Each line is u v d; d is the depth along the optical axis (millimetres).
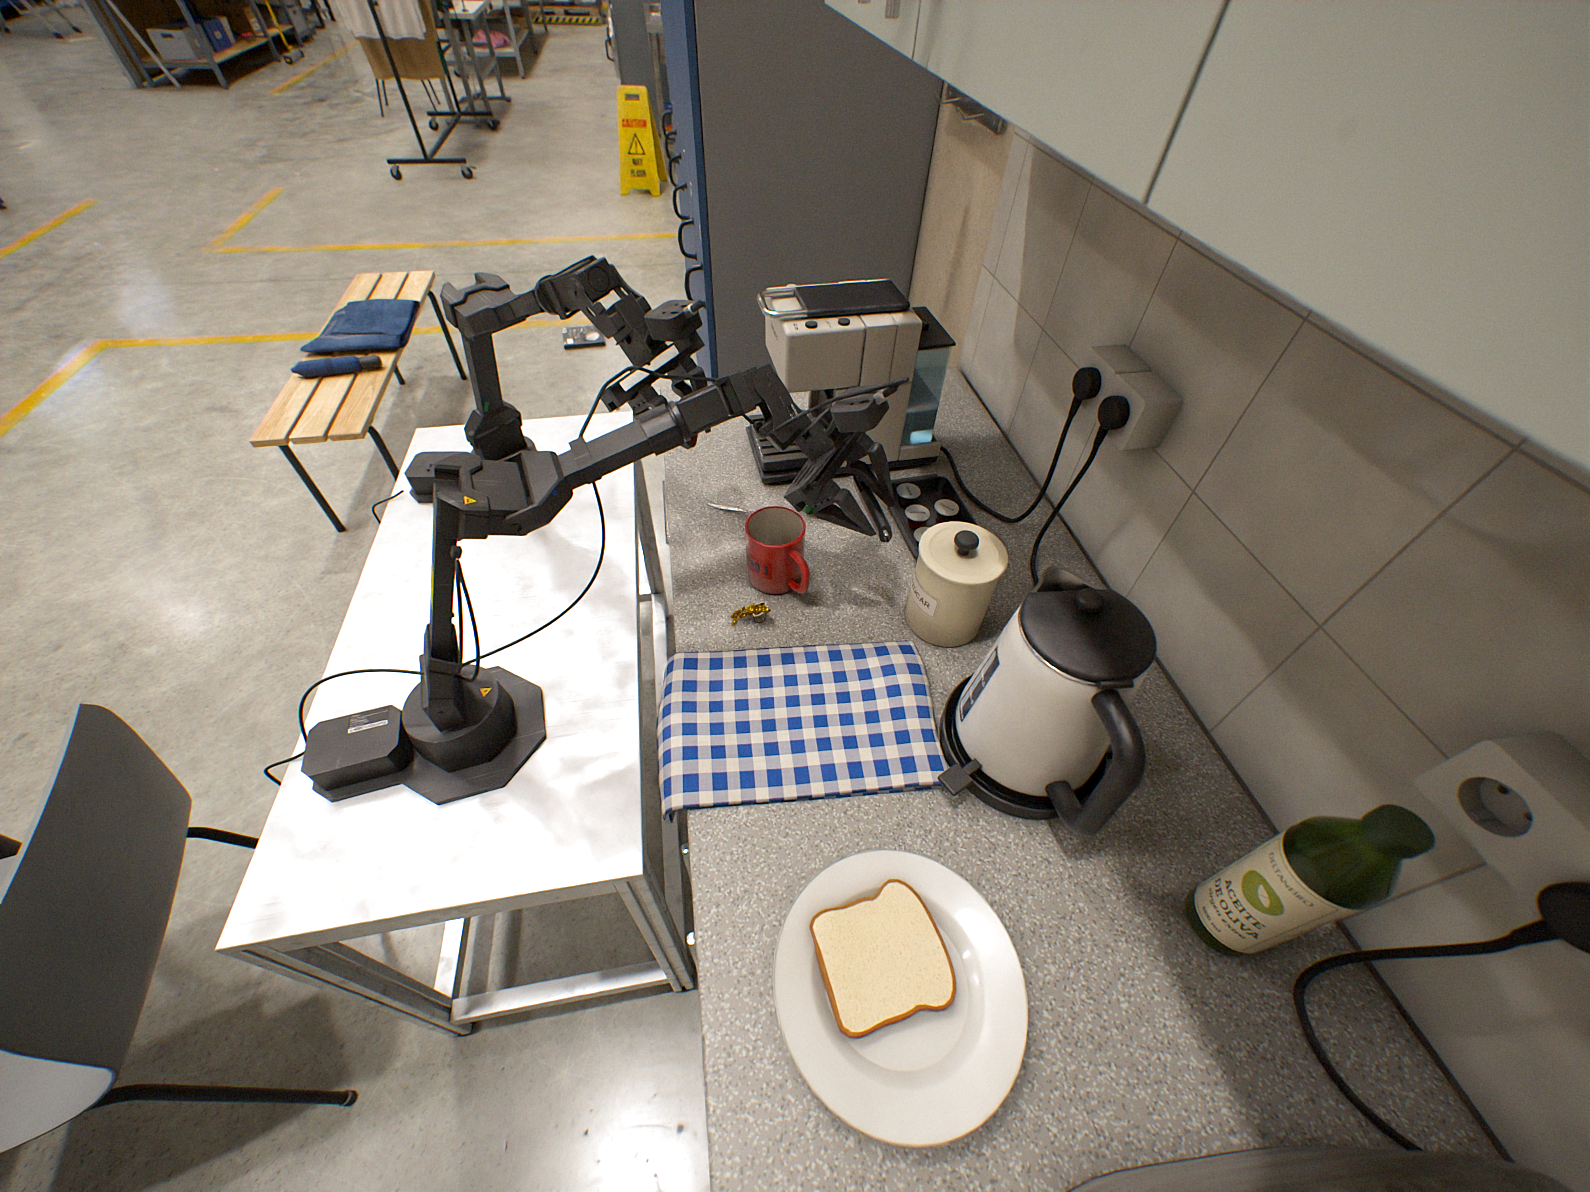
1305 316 578
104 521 2253
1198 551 729
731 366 1624
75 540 2188
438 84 6979
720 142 1263
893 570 914
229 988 1328
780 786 688
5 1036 693
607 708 947
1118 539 867
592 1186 1136
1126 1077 530
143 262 3696
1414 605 517
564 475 665
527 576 1122
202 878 1468
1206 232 288
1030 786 646
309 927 745
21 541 2180
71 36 7941
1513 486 450
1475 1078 521
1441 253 204
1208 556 716
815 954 573
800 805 679
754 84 1204
